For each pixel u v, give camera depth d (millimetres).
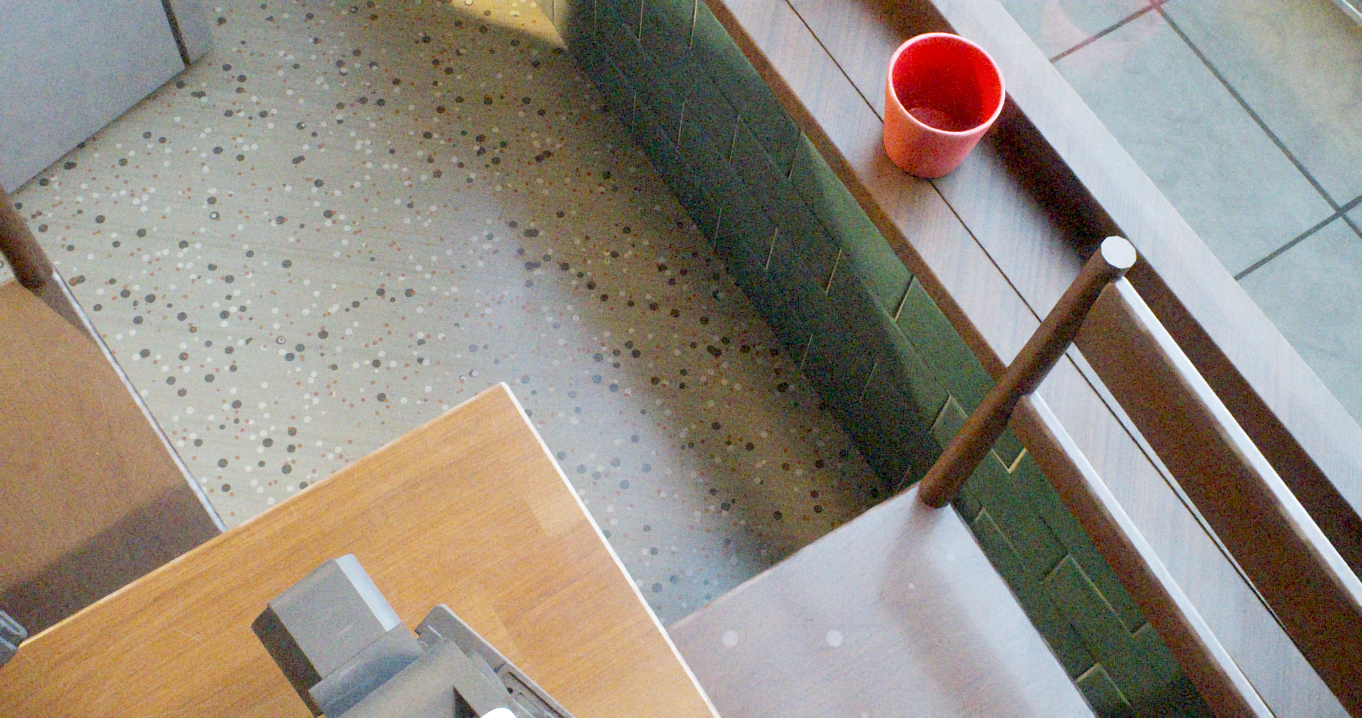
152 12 1889
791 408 1912
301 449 1822
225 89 2023
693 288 1969
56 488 1300
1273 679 1242
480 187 2000
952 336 1529
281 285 1910
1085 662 1624
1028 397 1186
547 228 1984
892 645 1318
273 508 1014
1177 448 1055
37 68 1798
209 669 965
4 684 948
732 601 1320
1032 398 1186
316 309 1901
